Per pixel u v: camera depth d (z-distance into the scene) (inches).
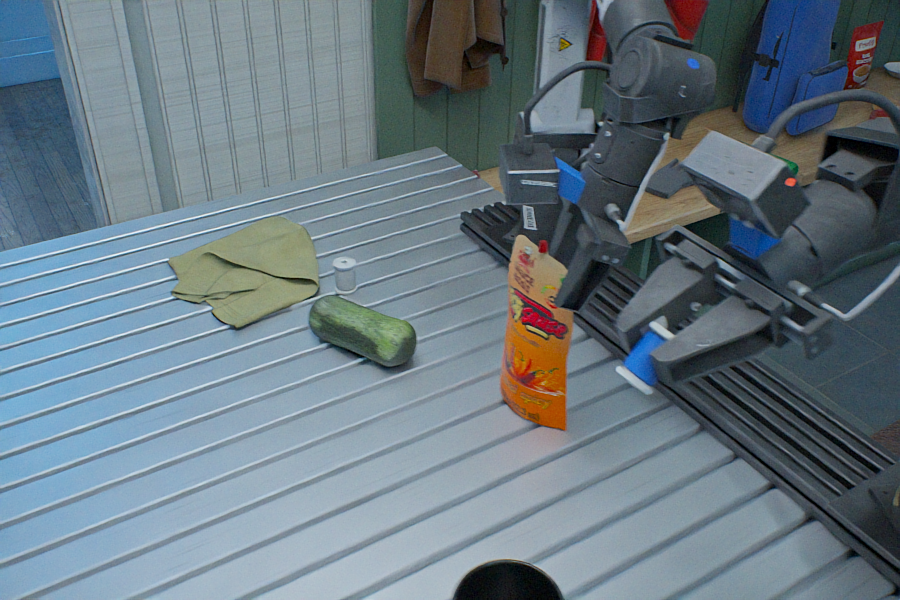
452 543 31.24
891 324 96.97
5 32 149.10
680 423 36.64
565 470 34.30
